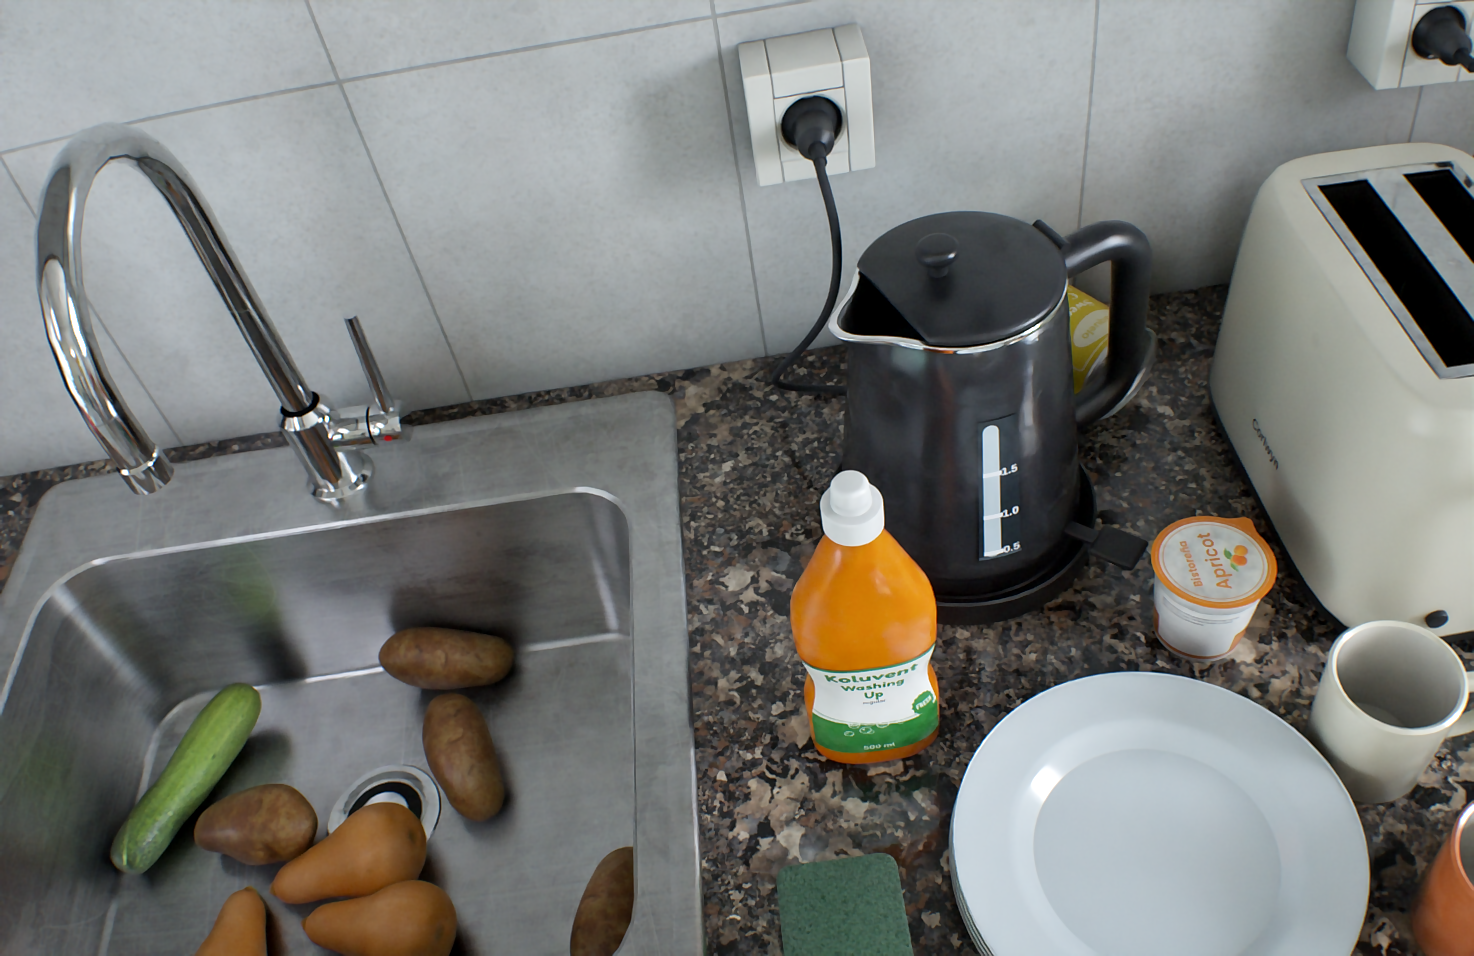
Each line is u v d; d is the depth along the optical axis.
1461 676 0.597
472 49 0.767
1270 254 0.713
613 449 0.917
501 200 0.849
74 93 0.765
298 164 0.818
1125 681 0.678
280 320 0.913
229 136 0.798
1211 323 0.918
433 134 0.808
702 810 0.699
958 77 0.804
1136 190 0.880
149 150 0.689
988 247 0.665
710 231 0.879
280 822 0.866
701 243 0.886
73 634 0.925
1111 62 0.803
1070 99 0.822
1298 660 0.709
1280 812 0.617
